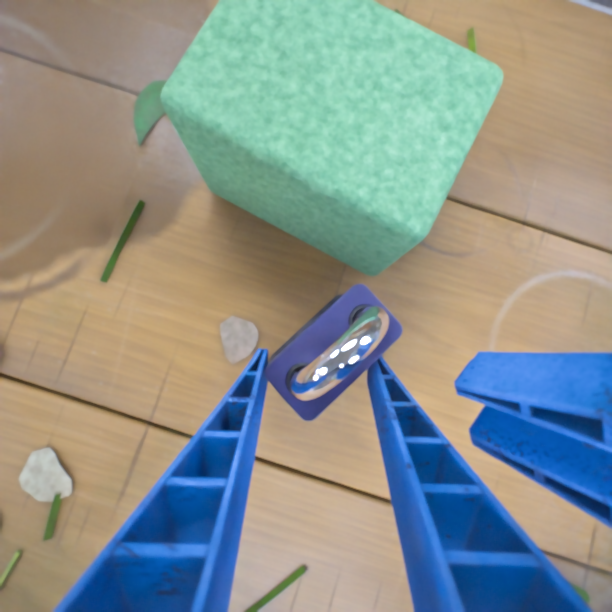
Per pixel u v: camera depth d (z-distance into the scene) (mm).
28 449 174
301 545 175
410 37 125
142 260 188
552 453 92
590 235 203
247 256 191
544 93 212
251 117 118
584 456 88
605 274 200
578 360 82
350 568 175
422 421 109
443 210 200
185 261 189
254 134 117
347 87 121
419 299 193
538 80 213
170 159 196
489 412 110
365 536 177
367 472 181
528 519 182
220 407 109
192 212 193
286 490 178
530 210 203
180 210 192
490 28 216
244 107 118
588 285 199
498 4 218
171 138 197
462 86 123
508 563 68
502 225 201
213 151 134
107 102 198
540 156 207
